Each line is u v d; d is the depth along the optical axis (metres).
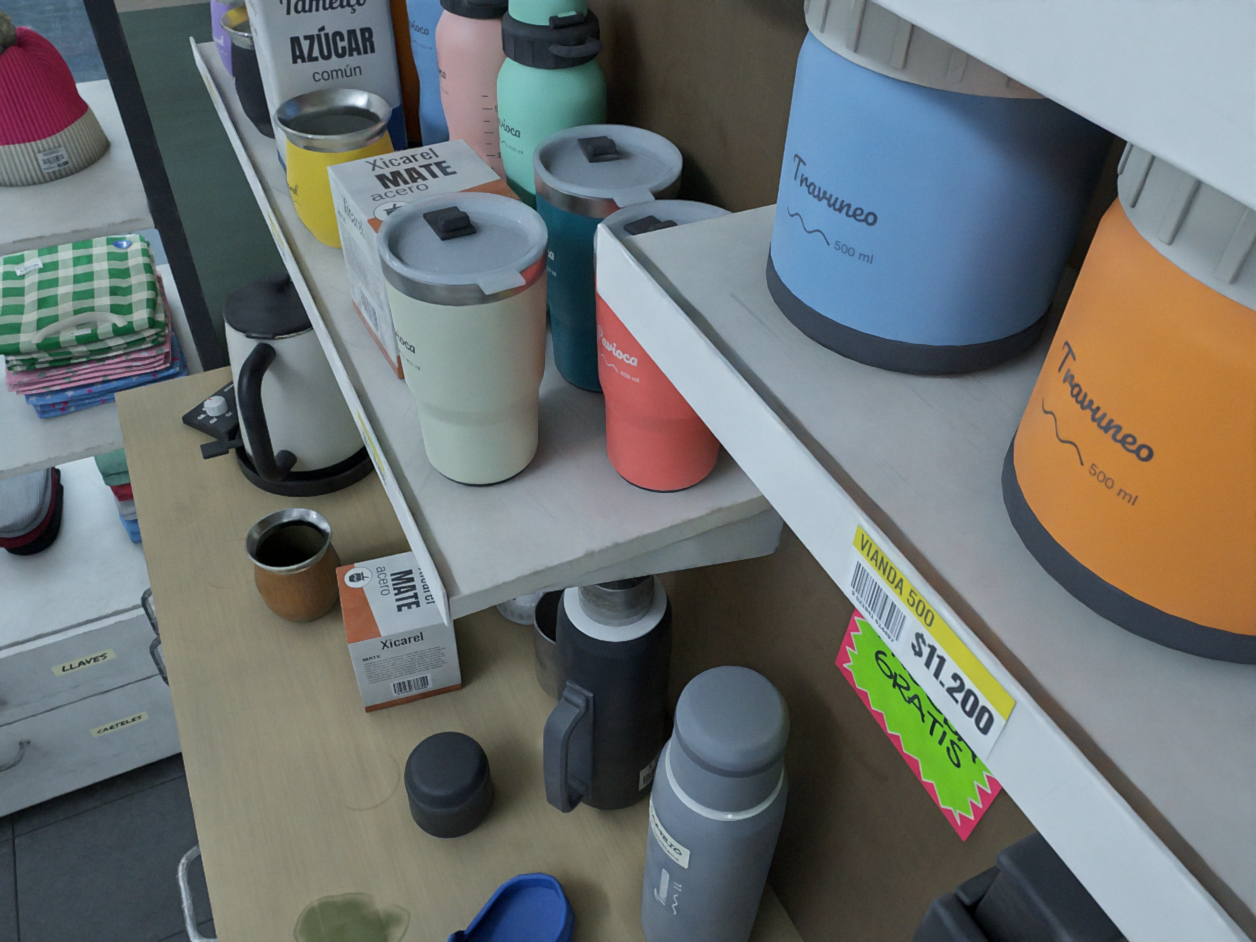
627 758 0.851
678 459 0.582
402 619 0.925
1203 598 0.232
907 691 0.575
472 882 0.862
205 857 0.870
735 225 0.395
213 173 1.949
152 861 1.777
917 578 0.254
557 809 0.914
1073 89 0.087
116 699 1.686
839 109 0.285
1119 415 0.226
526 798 0.921
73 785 1.772
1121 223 0.224
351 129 0.792
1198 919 0.198
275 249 2.105
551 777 0.820
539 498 0.598
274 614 1.064
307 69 0.787
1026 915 0.251
